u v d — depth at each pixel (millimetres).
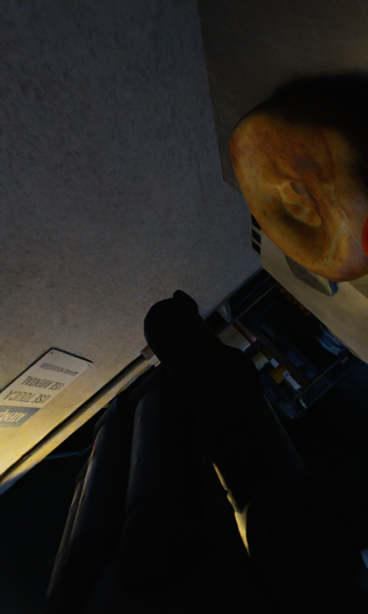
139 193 604
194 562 63
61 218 531
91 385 1083
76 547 78
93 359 959
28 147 418
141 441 86
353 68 244
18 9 320
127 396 120
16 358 718
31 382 823
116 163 523
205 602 58
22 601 1664
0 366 702
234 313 1791
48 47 357
